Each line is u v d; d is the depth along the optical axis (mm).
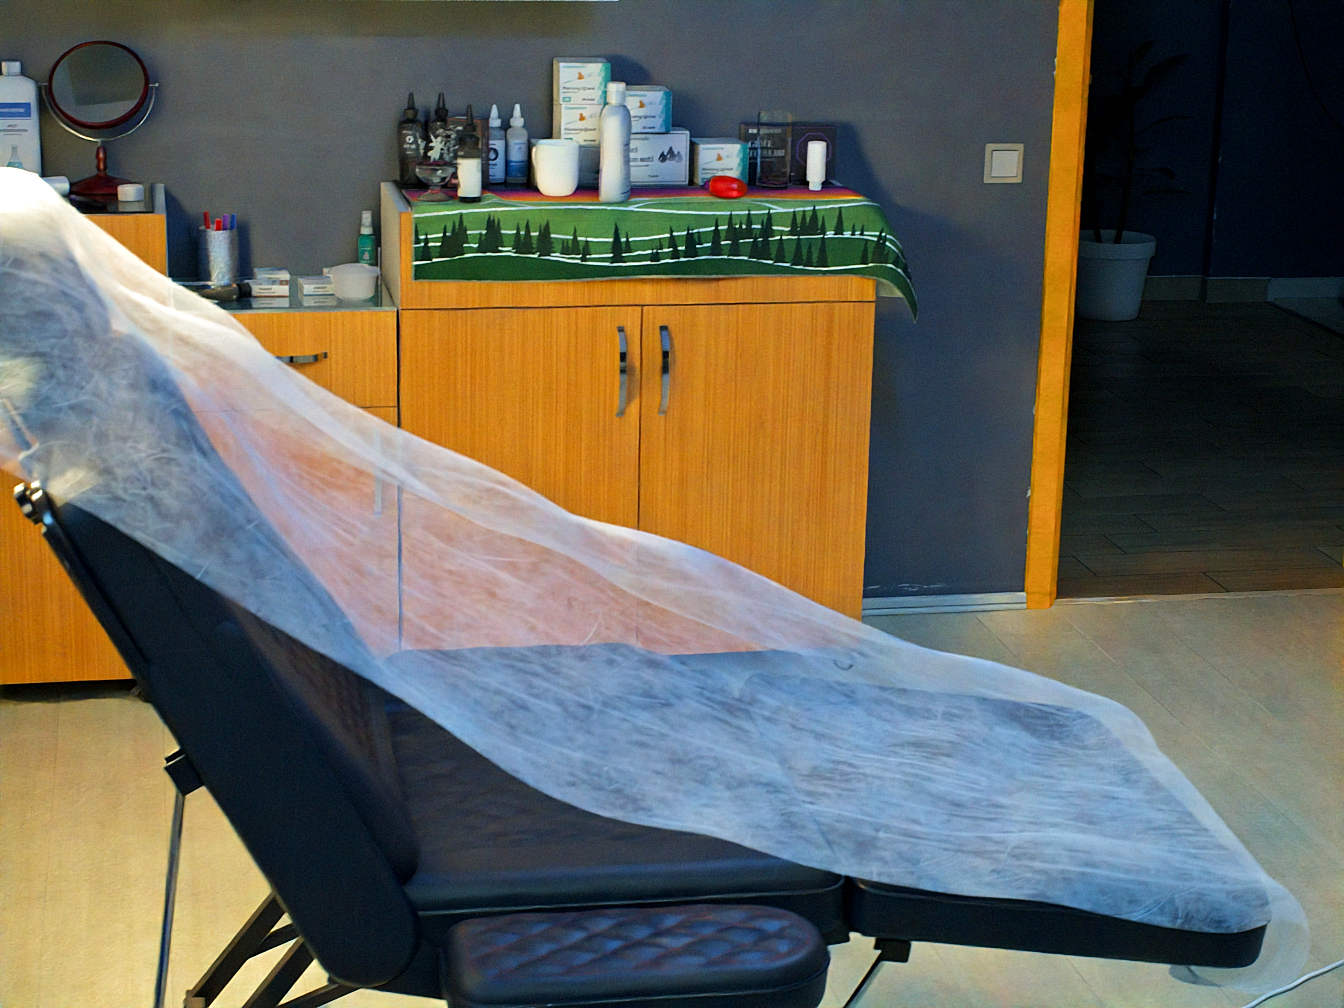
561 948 2616
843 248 4984
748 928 2660
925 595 5647
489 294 4876
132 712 4945
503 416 4945
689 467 5045
